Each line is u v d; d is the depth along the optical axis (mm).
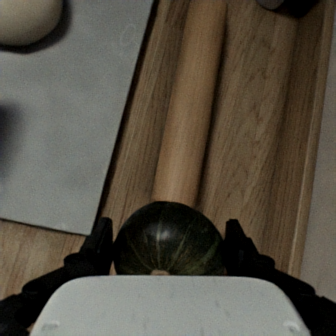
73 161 317
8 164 294
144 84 375
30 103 308
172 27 399
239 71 431
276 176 424
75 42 332
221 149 405
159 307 107
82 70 331
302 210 367
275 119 444
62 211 307
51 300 114
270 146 435
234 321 102
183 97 343
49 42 321
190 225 175
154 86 380
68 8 333
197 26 360
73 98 324
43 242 314
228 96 419
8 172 293
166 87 386
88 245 159
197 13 365
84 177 319
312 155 383
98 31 343
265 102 441
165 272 175
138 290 117
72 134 320
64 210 308
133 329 96
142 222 178
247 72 436
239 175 410
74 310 106
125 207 349
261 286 124
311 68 420
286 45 470
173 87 362
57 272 149
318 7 444
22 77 308
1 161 292
